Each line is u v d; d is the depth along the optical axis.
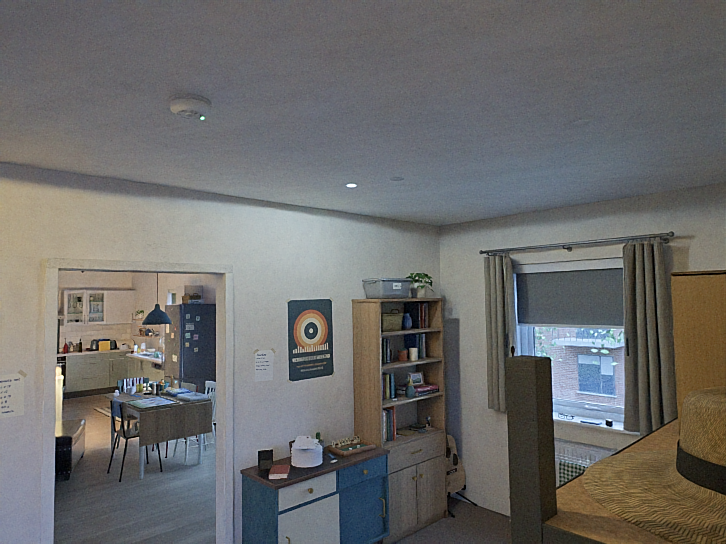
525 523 0.499
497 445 4.362
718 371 0.749
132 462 5.859
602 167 2.790
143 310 10.574
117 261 2.827
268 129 2.084
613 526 0.480
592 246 3.812
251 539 3.169
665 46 1.445
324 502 3.237
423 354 4.338
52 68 1.516
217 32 1.330
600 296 3.834
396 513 3.819
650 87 1.728
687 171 2.913
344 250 4.034
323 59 1.488
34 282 2.564
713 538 0.443
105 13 1.234
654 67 1.577
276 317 3.556
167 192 3.064
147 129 2.059
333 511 3.284
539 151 2.463
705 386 0.762
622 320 3.711
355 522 3.437
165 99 1.760
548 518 0.497
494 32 1.353
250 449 3.359
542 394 0.502
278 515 2.998
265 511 3.060
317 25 1.304
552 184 3.189
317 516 3.193
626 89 1.741
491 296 4.246
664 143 2.368
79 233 2.718
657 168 2.832
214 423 7.562
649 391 3.433
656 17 1.294
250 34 1.342
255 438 3.390
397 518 3.823
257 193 3.306
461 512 4.335
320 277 3.850
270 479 3.085
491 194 3.465
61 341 10.278
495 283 4.244
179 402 5.548
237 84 1.649
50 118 1.920
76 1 1.183
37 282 2.573
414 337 4.316
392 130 2.122
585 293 3.918
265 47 1.412
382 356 4.057
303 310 3.721
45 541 2.522
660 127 2.142
